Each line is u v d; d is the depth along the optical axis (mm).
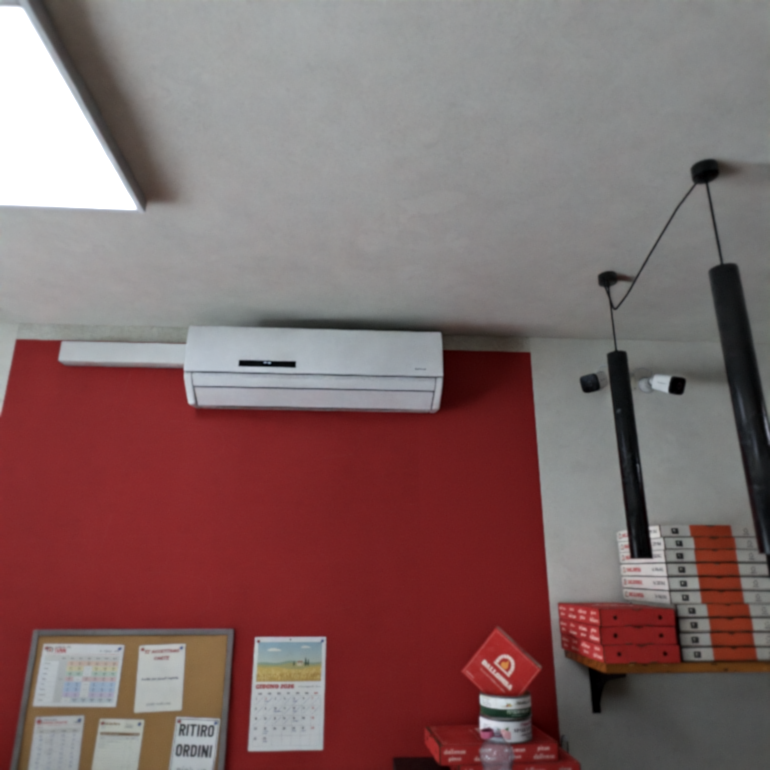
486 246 1746
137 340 2305
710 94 1188
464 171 1418
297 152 1354
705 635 1790
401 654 2033
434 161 1384
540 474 2254
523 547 2169
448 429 2283
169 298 2083
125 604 2021
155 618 2015
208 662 1976
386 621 2061
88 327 2307
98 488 2129
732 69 1128
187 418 2227
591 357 2414
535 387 2358
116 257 1811
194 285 1988
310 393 2135
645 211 1575
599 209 1566
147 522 2106
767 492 1144
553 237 1698
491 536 2173
